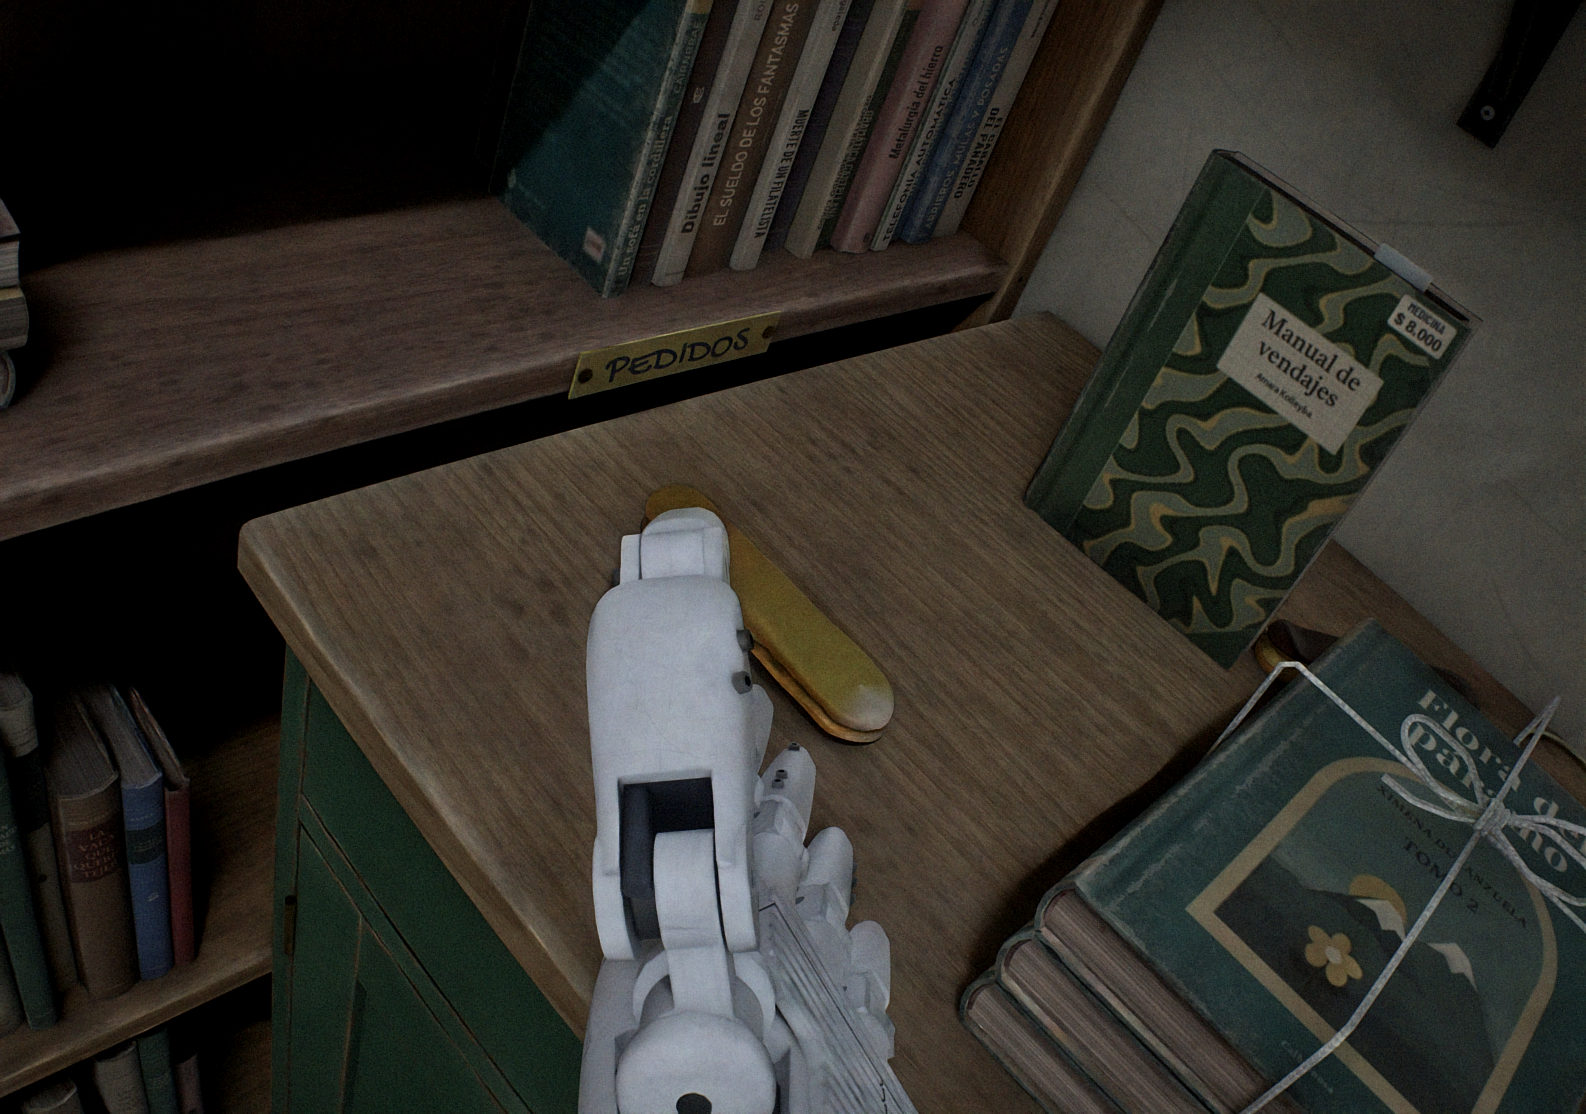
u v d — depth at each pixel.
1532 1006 0.380
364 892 0.527
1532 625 0.680
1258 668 0.620
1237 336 0.550
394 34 0.743
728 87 0.592
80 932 0.646
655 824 0.149
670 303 0.654
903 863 0.456
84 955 0.662
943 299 0.800
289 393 0.505
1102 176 0.797
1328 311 0.519
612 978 0.169
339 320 0.552
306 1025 0.665
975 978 0.427
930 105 0.715
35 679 0.614
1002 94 0.759
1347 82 0.668
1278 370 0.543
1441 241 0.658
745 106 0.617
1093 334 0.836
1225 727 0.576
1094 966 0.367
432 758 0.421
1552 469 0.649
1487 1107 0.341
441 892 0.467
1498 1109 0.342
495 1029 0.472
